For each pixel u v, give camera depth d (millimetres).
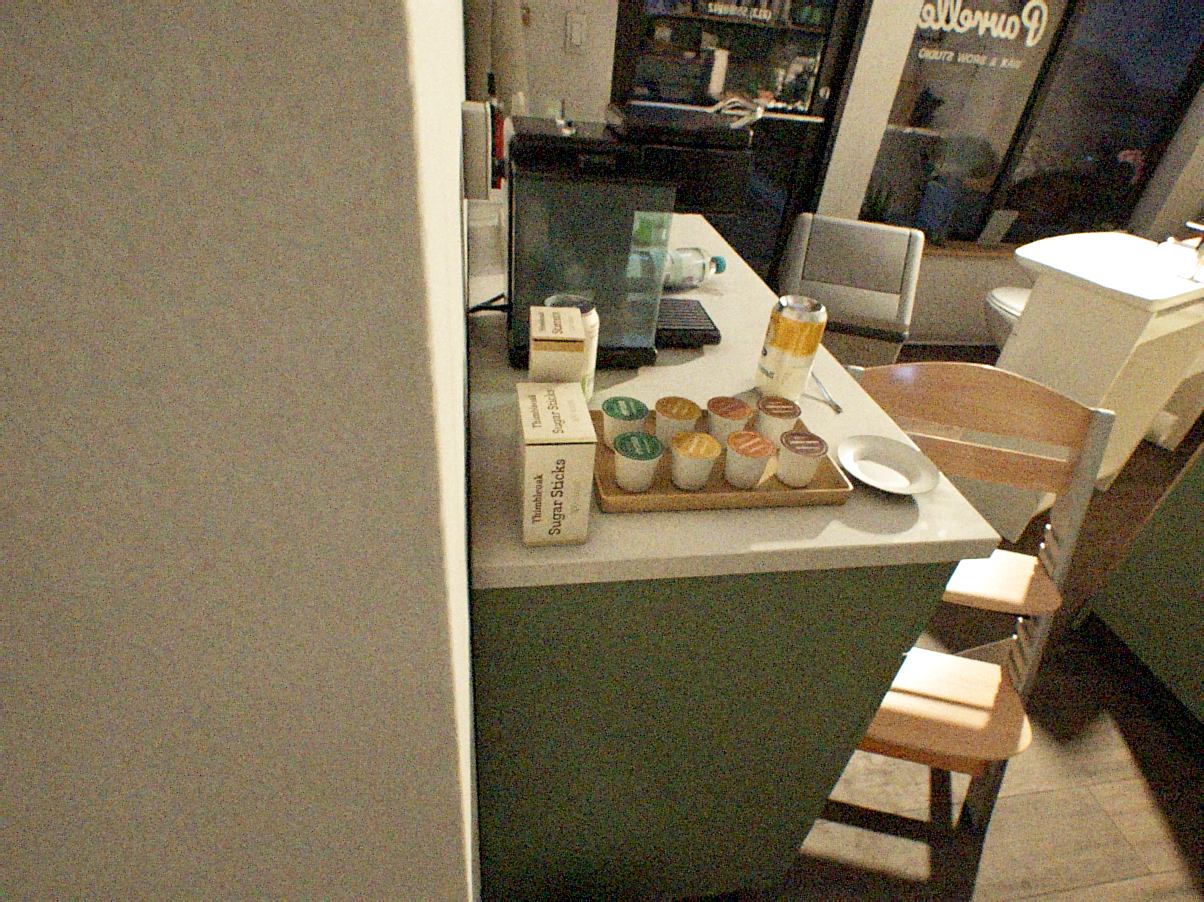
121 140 144
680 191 808
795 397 846
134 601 220
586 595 624
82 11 130
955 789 1422
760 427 743
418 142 156
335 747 286
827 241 1822
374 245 166
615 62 2421
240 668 247
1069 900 1263
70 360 170
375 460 204
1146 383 2232
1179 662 1564
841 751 898
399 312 177
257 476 200
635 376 866
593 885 1015
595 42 2365
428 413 198
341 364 183
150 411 182
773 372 822
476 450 697
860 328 1808
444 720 288
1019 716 1253
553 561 578
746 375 900
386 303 175
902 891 1245
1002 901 1249
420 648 258
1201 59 2947
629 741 789
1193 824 1413
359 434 197
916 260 1801
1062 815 1399
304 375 183
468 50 1868
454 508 303
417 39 152
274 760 284
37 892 312
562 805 852
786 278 1829
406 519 219
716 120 810
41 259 155
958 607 1869
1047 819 1389
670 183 742
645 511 643
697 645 701
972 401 1247
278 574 223
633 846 959
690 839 979
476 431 726
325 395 188
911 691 1274
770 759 877
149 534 205
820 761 905
